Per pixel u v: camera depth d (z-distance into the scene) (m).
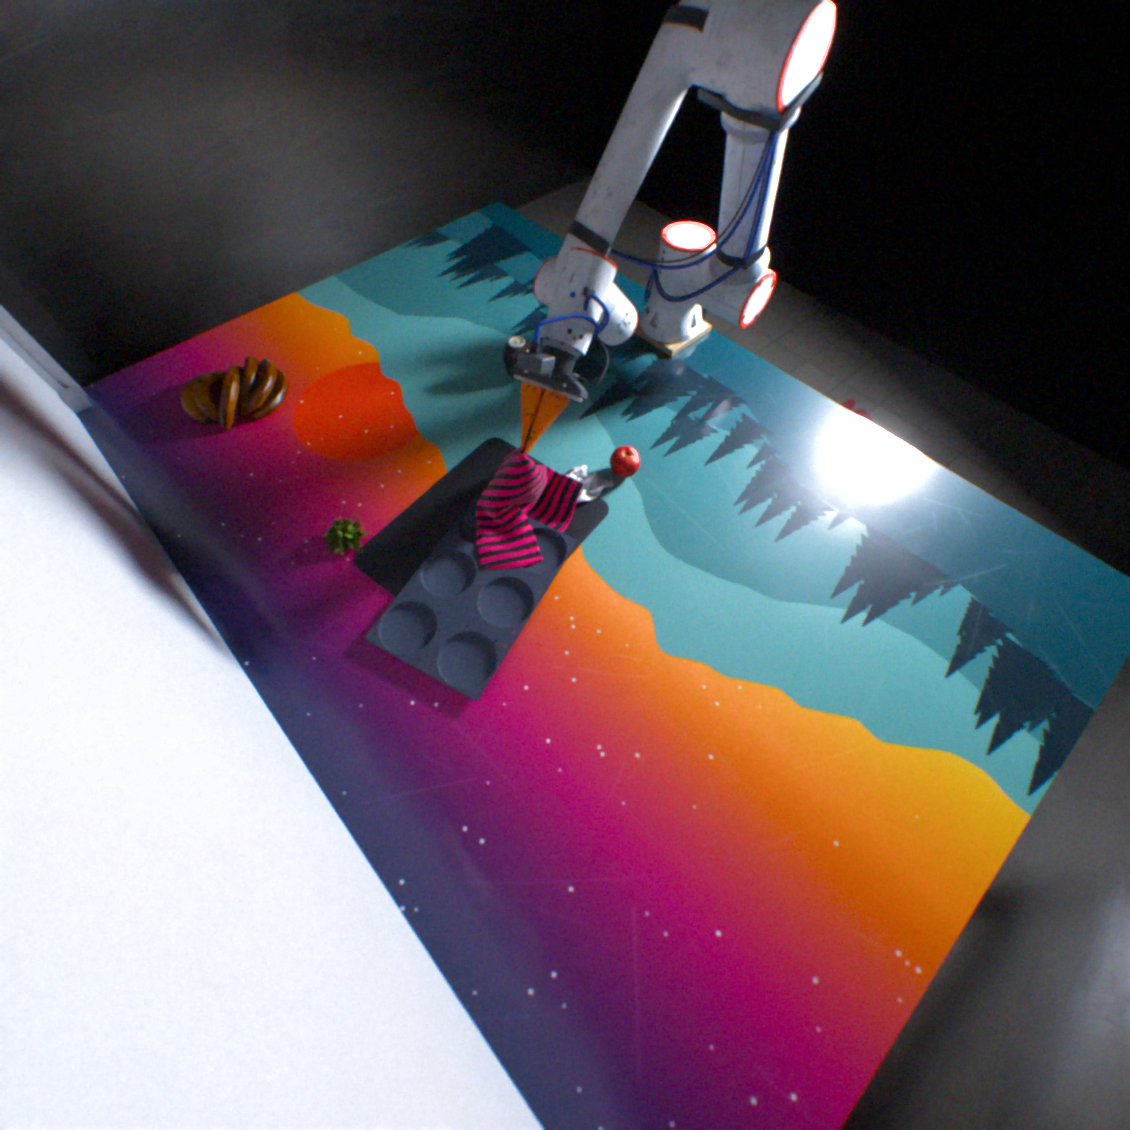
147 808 0.377
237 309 2.674
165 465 1.125
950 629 0.933
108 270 2.250
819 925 0.718
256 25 2.047
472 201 3.098
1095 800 1.191
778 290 2.884
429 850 0.764
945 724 0.851
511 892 0.738
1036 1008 0.892
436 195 2.938
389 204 2.808
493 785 0.807
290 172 2.433
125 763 0.393
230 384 1.140
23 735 0.318
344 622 0.943
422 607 0.951
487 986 0.686
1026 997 0.924
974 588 0.973
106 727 0.404
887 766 0.819
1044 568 0.994
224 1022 0.298
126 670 0.504
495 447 1.142
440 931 0.716
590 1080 0.641
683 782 0.809
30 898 0.246
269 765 0.674
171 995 0.279
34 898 0.248
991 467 2.261
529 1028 0.665
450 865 0.755
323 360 1.289
